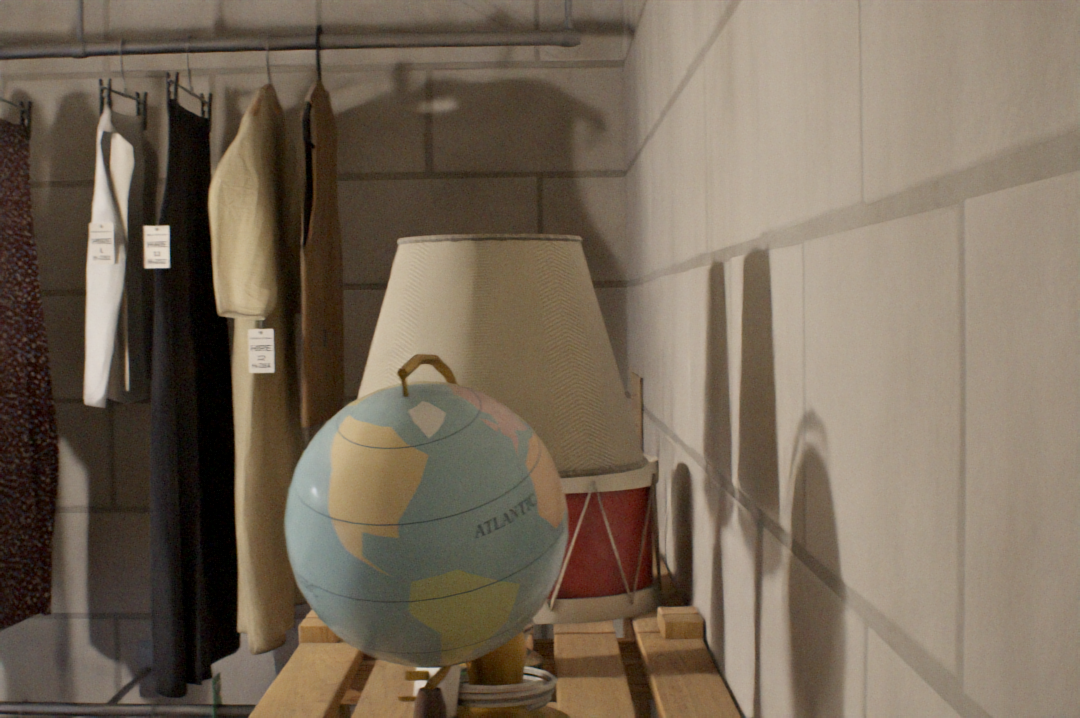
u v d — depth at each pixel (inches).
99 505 139.85
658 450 104.42
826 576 43.46
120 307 114.55
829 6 41.46
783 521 50.75
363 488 44.27
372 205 139.10
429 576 43.93
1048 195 23.71
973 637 28.14
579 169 138.93
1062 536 23.20
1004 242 26.10
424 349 54.00
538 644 78.83
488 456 44.85
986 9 26.77
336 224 126.19
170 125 114.18
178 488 114.82
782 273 50.60
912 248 32.83
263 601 112.62
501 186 139.02
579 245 56.66
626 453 55.17
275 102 122.28
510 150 138.91
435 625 44.59
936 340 30.94
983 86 27.13
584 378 54.45
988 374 27.18
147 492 139.82
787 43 48.44
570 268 55.42
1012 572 25.77
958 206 29.21
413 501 43.92
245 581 111.64
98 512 139.97
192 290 119.89
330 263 123.83
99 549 140.02
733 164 62.81
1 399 119.48
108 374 114.71
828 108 42.00
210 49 120.35
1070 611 22.81
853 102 38.70
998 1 26.04
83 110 139.01
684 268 84.92
